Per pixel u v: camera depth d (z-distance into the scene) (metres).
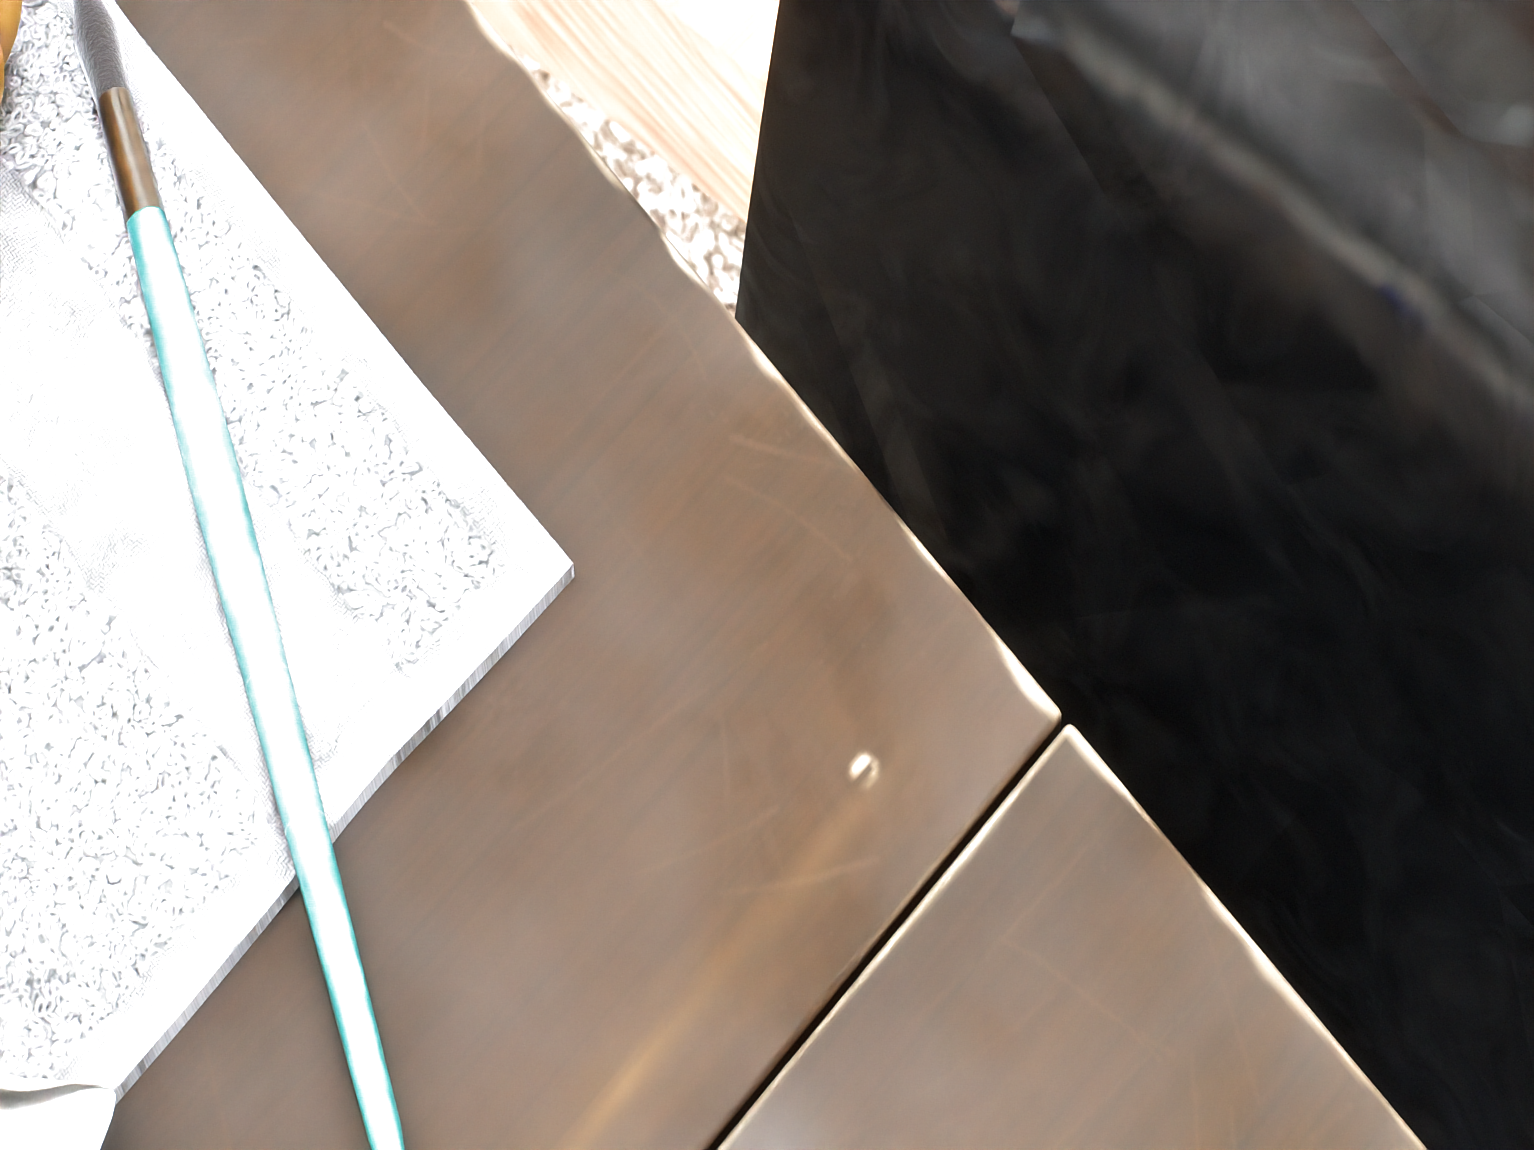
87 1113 0.494
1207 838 0.630
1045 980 0.525
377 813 0.536
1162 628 0.605
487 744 0.541
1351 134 0.527
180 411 0.548
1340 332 0.534
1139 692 0.621
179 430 0.548
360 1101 0.507
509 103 0.584
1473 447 0.526
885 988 0.525
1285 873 0.617
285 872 0.528
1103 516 0.600
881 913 0.530
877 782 0.538
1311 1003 0.633
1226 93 0.532
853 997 0.524
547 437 0.561
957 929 0.528
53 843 0.530
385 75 0.586
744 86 1.659
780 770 0.539
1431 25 0.534
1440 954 0.595
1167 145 0.539
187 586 0.546
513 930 0.529
